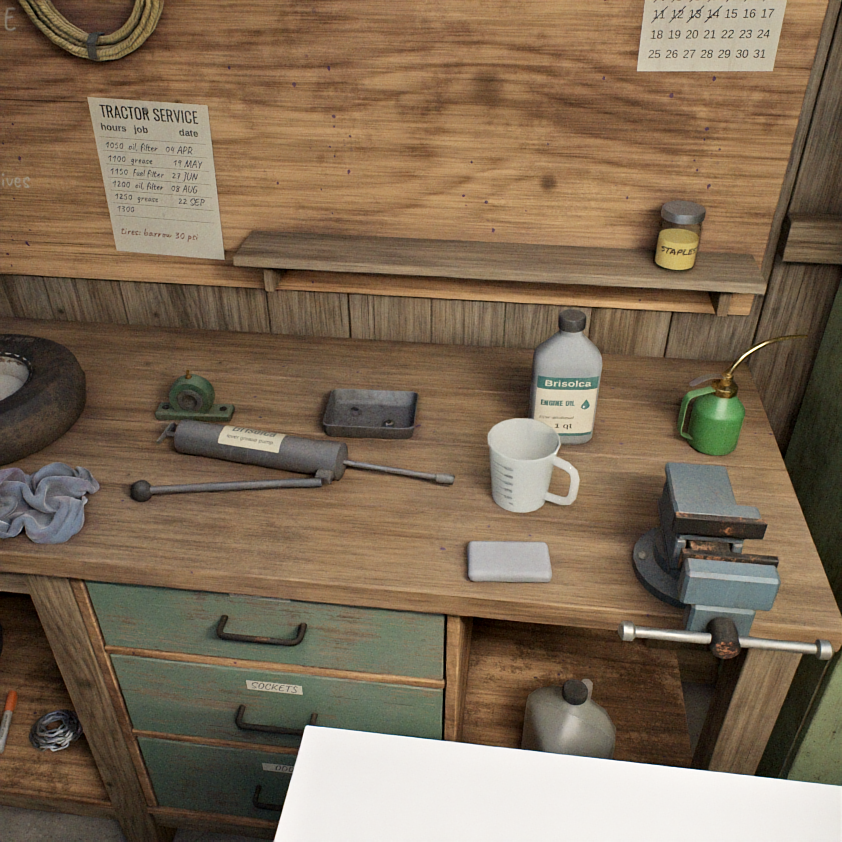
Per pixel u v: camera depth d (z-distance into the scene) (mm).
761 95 1275
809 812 823
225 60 1347
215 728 1403
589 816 820
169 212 1512
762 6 1206
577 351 1245
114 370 1531
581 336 1245
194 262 1565
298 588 1109
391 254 1422
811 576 1102
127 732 1441
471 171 1399
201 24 1320
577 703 1480
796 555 1134
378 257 1412
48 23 1313
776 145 1313
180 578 1127
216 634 1260
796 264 1434
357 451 1329
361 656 1246
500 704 1760
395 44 1300
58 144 1465
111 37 1313
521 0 1242
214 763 1466
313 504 1223
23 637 1910
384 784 848
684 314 1514
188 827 1614
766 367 1554
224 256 1550
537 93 1315
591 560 1128
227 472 1286
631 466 1296
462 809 826
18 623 1944
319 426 1384
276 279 1485
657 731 1706
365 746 884
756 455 1317
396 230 1477
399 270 1391
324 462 1236
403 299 1569
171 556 1136
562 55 1278
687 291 1473
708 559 923
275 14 1297
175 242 1545
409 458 1314
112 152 1460
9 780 1622
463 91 1327
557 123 1337
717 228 1401
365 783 849
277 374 1519
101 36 1318
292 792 841
